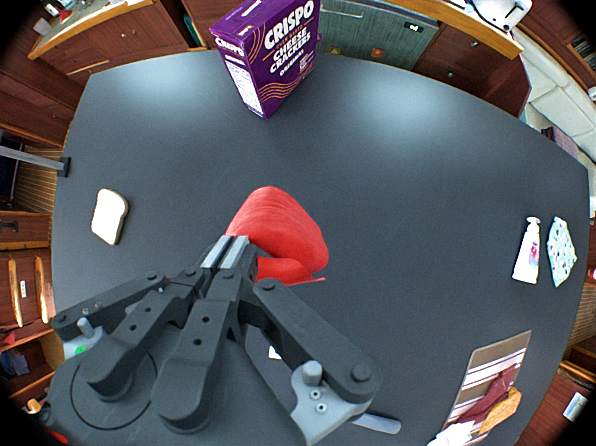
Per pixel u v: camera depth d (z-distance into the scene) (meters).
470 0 0.400
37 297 1.036
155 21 0.638
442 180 0.398
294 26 0.239
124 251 0.404
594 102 0.438
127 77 0.419
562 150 0.393
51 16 0.470
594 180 0.648
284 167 0.403
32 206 1.345
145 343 0.050
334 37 0.677
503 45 0.402
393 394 0.384
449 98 0.403
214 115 0.409
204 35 0.722
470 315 0.387
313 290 0.395
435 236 0.395
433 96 0.404
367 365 0.050
